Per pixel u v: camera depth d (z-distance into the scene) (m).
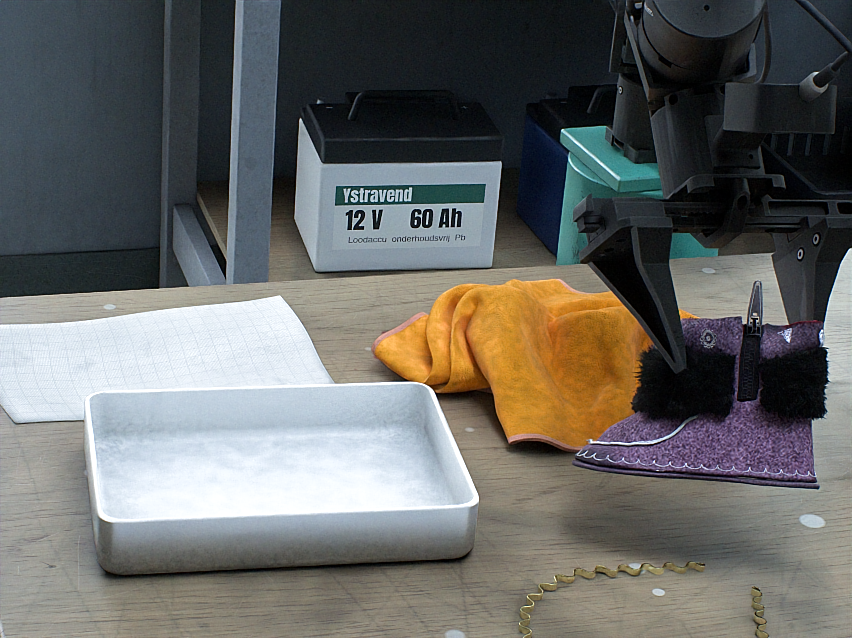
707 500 1.174
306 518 1.064
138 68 2.918
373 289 1.392
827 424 1.267
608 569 1.094
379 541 1.080
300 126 2.784
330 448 1.189
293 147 3.041
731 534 1.143
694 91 1.129
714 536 1.140
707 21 1.072
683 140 1.121
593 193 1.537
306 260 2.748
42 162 2.939
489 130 2.700
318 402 1.193
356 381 1.272
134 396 1.167
